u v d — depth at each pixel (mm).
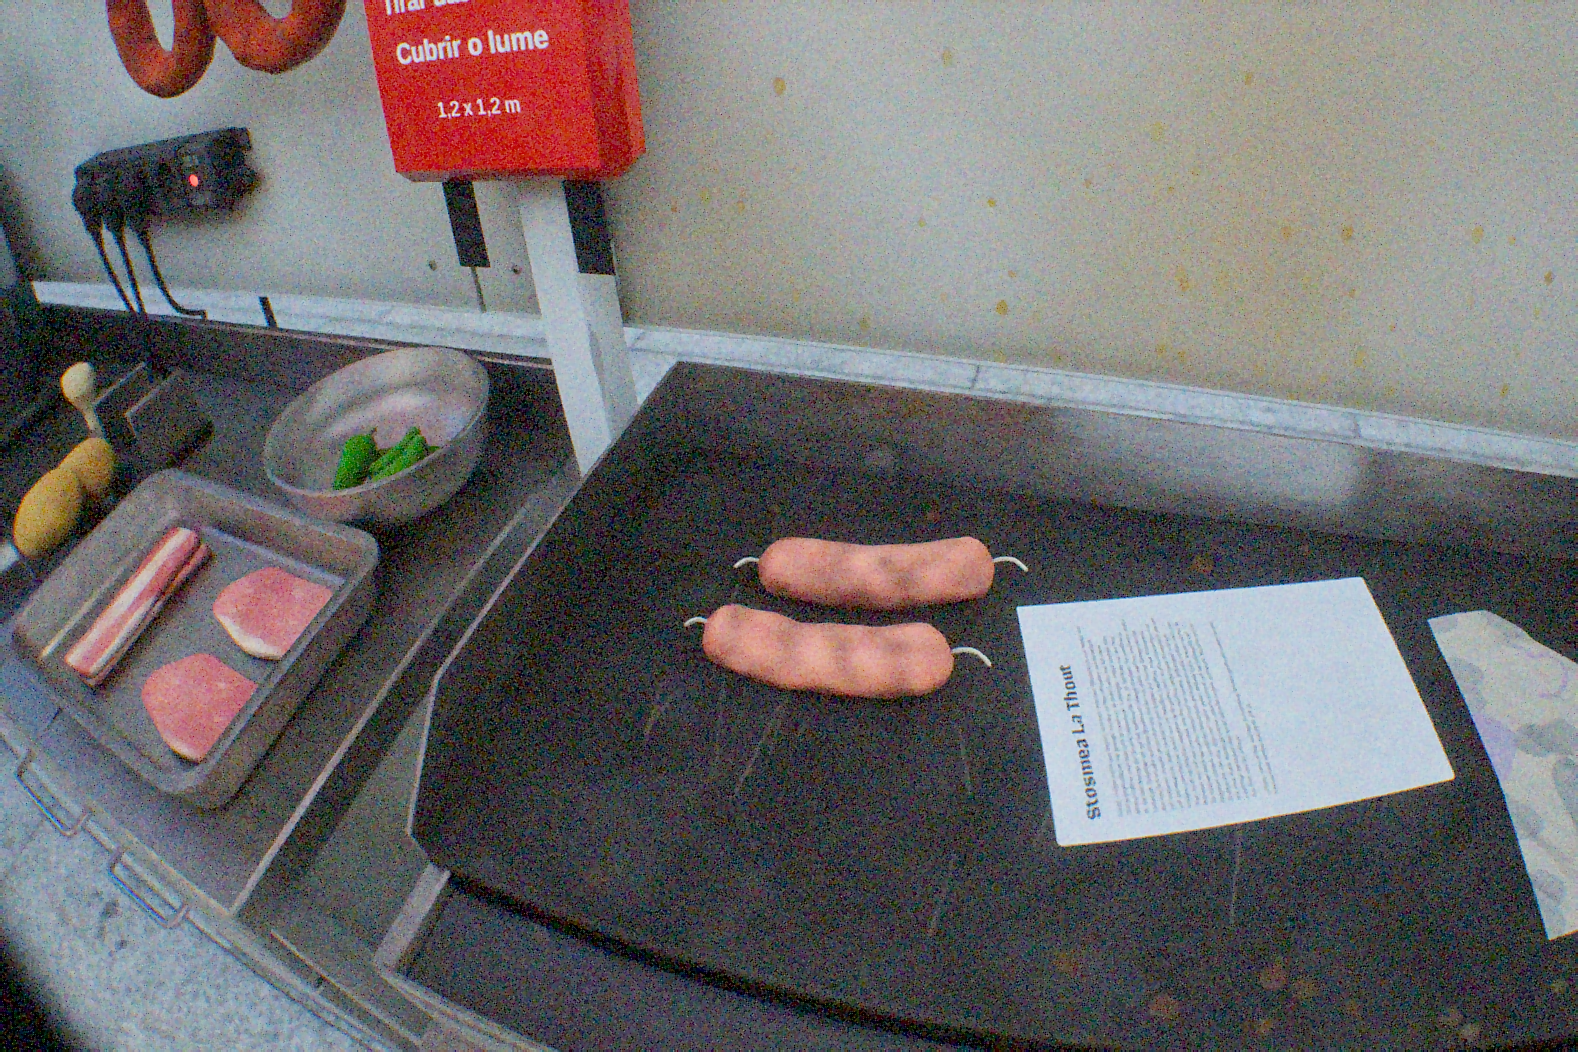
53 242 773
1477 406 458
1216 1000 288
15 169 726
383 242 615
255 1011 912
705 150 508
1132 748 398
